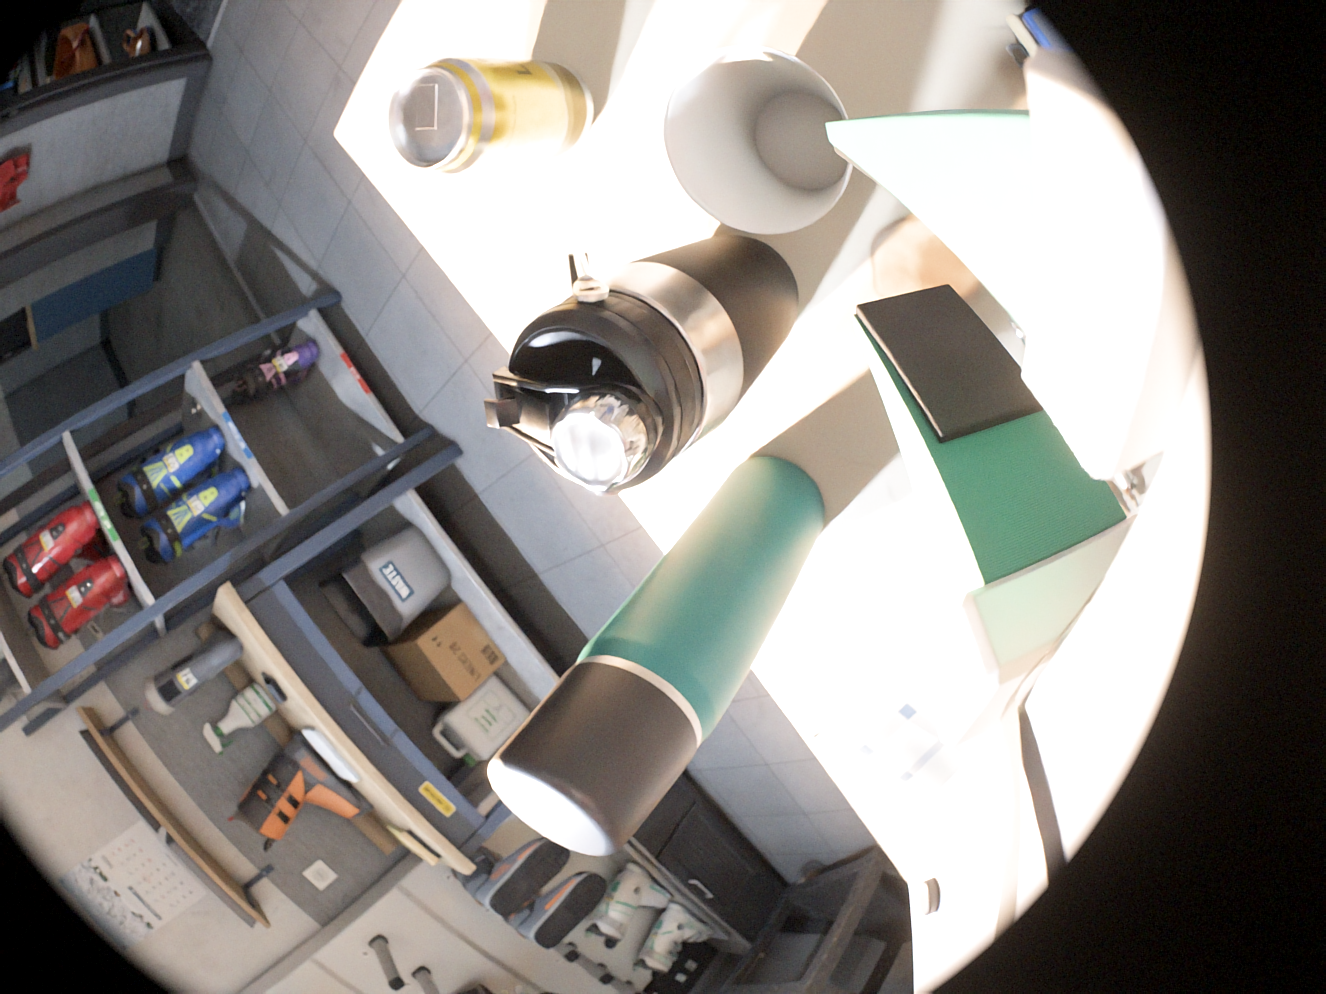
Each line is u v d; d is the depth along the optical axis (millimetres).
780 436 357
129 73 1447
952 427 65
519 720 1792
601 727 213
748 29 248
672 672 235
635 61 295
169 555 1358
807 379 330
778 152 274
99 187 1826
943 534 65
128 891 1019
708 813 1829
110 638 1060
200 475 1481
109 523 1161
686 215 328
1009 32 158
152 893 1068
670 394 193
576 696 228
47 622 1034
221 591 1211
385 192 461
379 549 1596
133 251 2392
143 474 1343
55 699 1061
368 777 1218
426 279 1558
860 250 276
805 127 258
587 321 196
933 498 67
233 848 1316
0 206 1238
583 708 221
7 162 1177
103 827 1088
